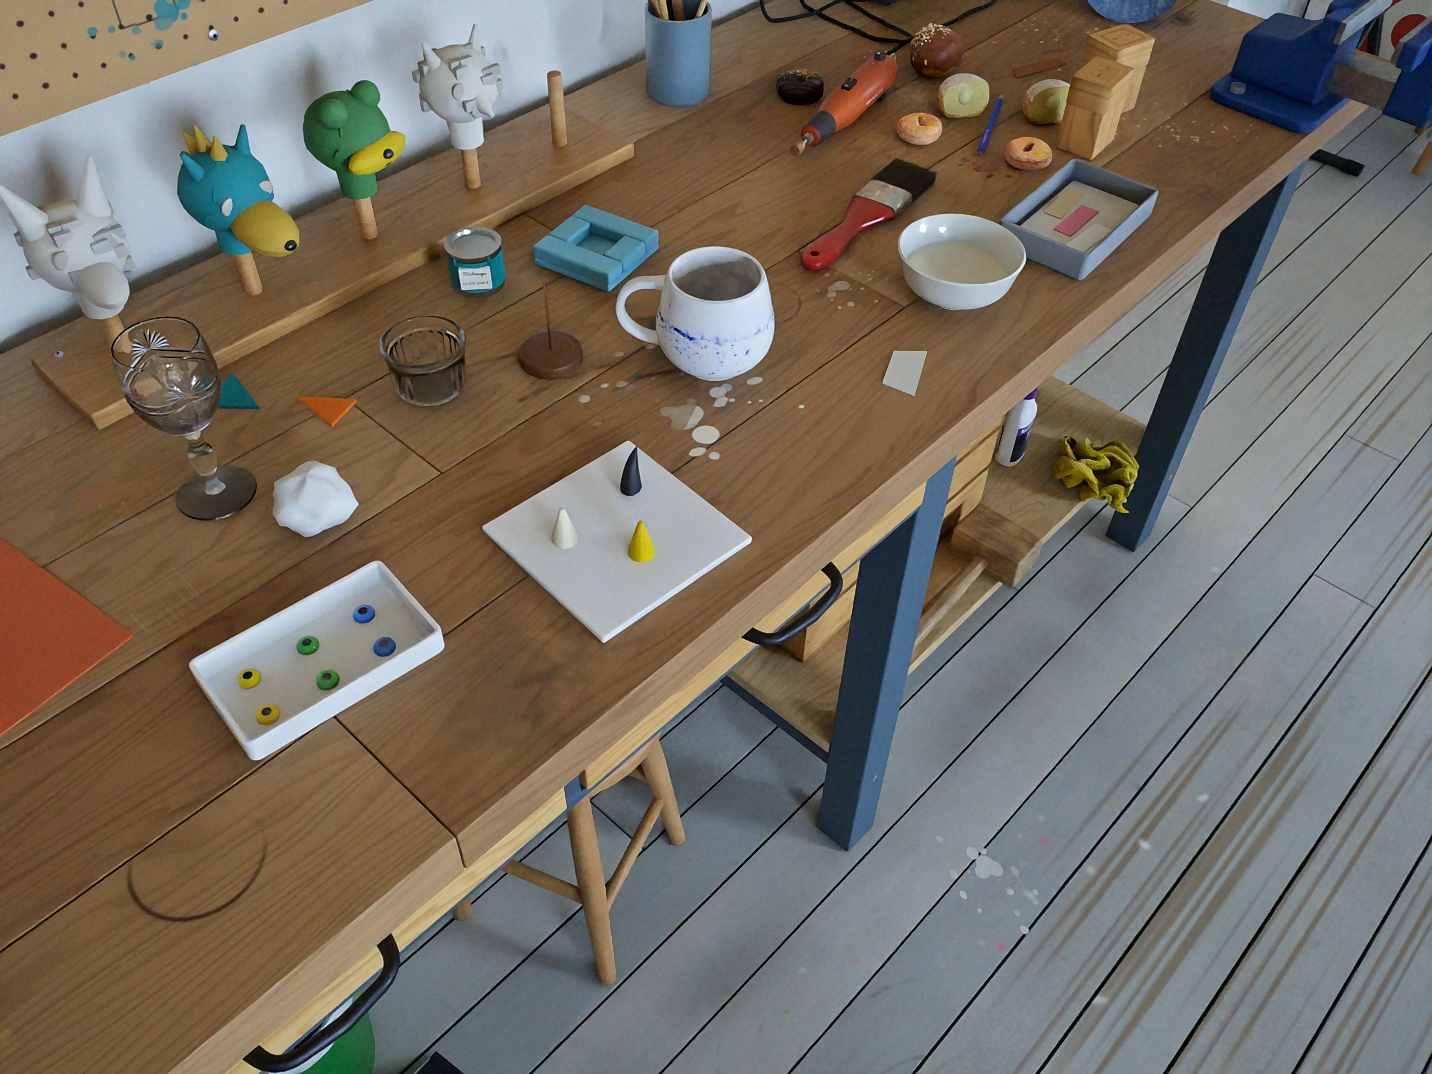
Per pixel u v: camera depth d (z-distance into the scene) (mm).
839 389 1063
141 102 1078
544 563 908
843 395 1058
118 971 698
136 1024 678
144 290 1144
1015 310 1146
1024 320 1136
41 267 943
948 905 1695
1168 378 1907
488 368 1074
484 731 814
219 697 824
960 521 1896
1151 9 1552
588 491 961
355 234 1182
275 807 772
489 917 1671
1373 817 1802
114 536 929
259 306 1100
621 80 1445
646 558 910
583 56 1441
